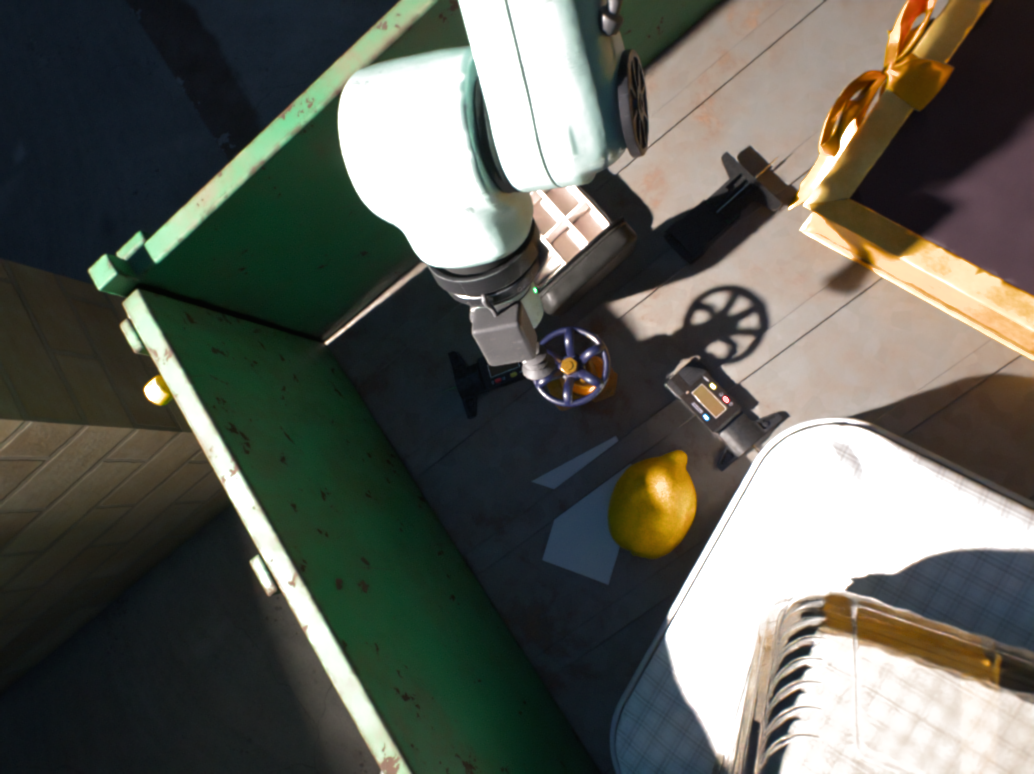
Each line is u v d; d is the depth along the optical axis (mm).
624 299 732
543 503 737
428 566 677
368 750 1371
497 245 412
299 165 578
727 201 698
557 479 737
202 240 584
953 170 592
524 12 312
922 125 602
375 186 376
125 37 1732
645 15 680
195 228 569
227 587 1499
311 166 587
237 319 685
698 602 567
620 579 709
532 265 446
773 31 714
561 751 655
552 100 332
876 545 523
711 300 709
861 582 524
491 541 749
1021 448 620
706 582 568
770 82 713
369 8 1532
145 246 579
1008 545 501
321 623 500
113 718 1552
